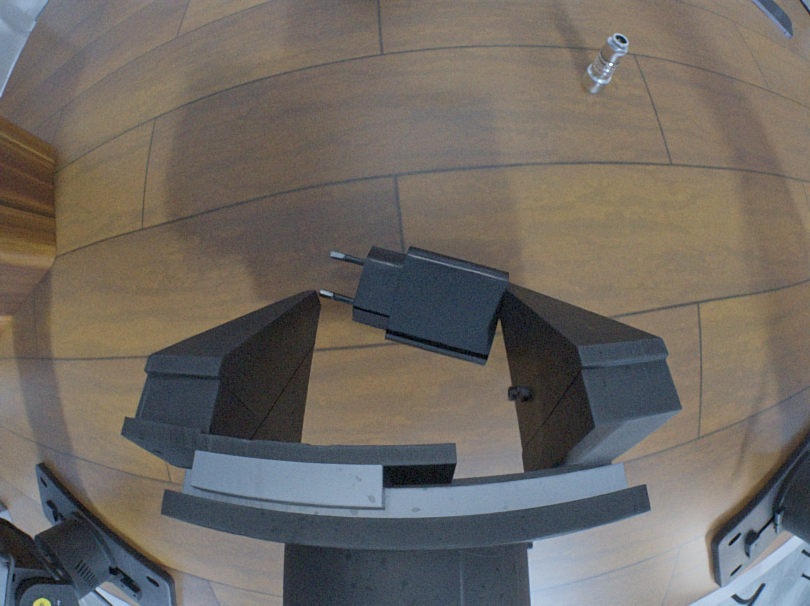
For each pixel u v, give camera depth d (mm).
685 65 179
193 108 195
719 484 162
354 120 187
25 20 227
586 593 163
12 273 160
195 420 71
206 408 73
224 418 78
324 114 189
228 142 191
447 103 185
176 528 180
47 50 228
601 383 74
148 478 183
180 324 187
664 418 71
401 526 55
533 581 167
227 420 79
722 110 175
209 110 194
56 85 216
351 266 183
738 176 173
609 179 178
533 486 63
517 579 60
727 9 179
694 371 169
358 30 191
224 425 77
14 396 197
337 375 180
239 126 192
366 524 56
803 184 168
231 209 188
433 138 184
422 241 181
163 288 189
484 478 84
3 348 201
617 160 178
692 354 169
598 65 158
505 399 175
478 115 184
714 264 171
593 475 63
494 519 55
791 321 164
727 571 144
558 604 164
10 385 198
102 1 222
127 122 199
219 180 190
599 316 102
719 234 172
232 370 84
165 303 188
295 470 62
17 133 150
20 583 62
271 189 188
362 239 183
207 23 201
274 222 186
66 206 200
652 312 173
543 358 104
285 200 187
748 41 176
